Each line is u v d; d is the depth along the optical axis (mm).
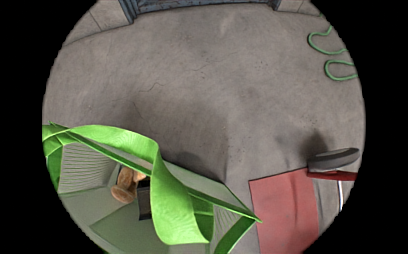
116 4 599
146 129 583
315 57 694
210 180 503
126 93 625
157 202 142
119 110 604
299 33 737
